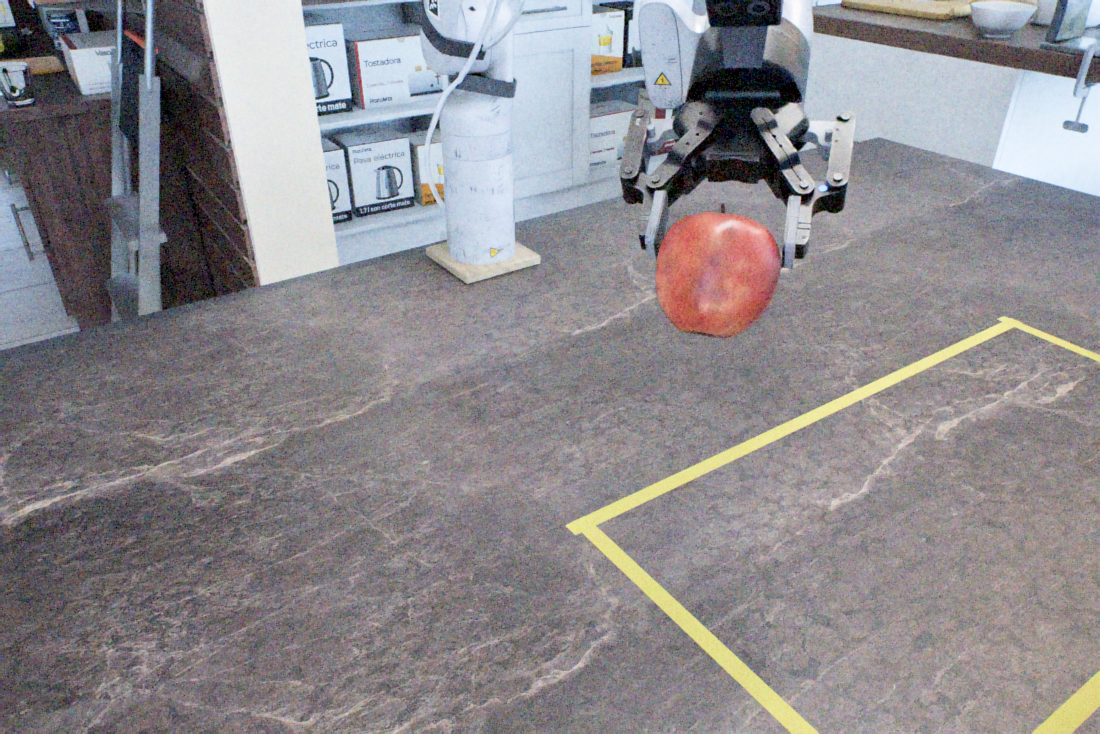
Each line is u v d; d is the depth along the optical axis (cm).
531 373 89.6
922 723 52.8
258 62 183.0
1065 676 55.8
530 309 102.6
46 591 62.8
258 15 178.9
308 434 80.1
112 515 70.1
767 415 82.6
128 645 58.4
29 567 64.9
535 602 61.6
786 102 51.3
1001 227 125.3
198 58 184.8
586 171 318.8
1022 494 72.0
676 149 50.4
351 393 86.3
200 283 257.1
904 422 81.4
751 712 53.5
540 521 69.3
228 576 64.0
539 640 58.6
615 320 100.0
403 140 282.4
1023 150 170.2
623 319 100.2
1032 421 81.5
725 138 50.8
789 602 61.5
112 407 84.2
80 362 92.0
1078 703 54.0
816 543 66.9
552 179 311.6
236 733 52.4
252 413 83.2
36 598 62.2
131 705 54.2
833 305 103.2
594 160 329.0
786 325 98.8
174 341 96.0
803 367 90.5
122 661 57.2
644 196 50.4
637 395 85.8
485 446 78.3
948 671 56.2
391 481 73.9
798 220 47.2
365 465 75.9
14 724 53.0
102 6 217.2
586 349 94.0
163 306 253.9
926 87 173.4
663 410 83.4
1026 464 75.6
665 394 85.9
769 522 69.1
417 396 85.8
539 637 58.8
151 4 175.8
